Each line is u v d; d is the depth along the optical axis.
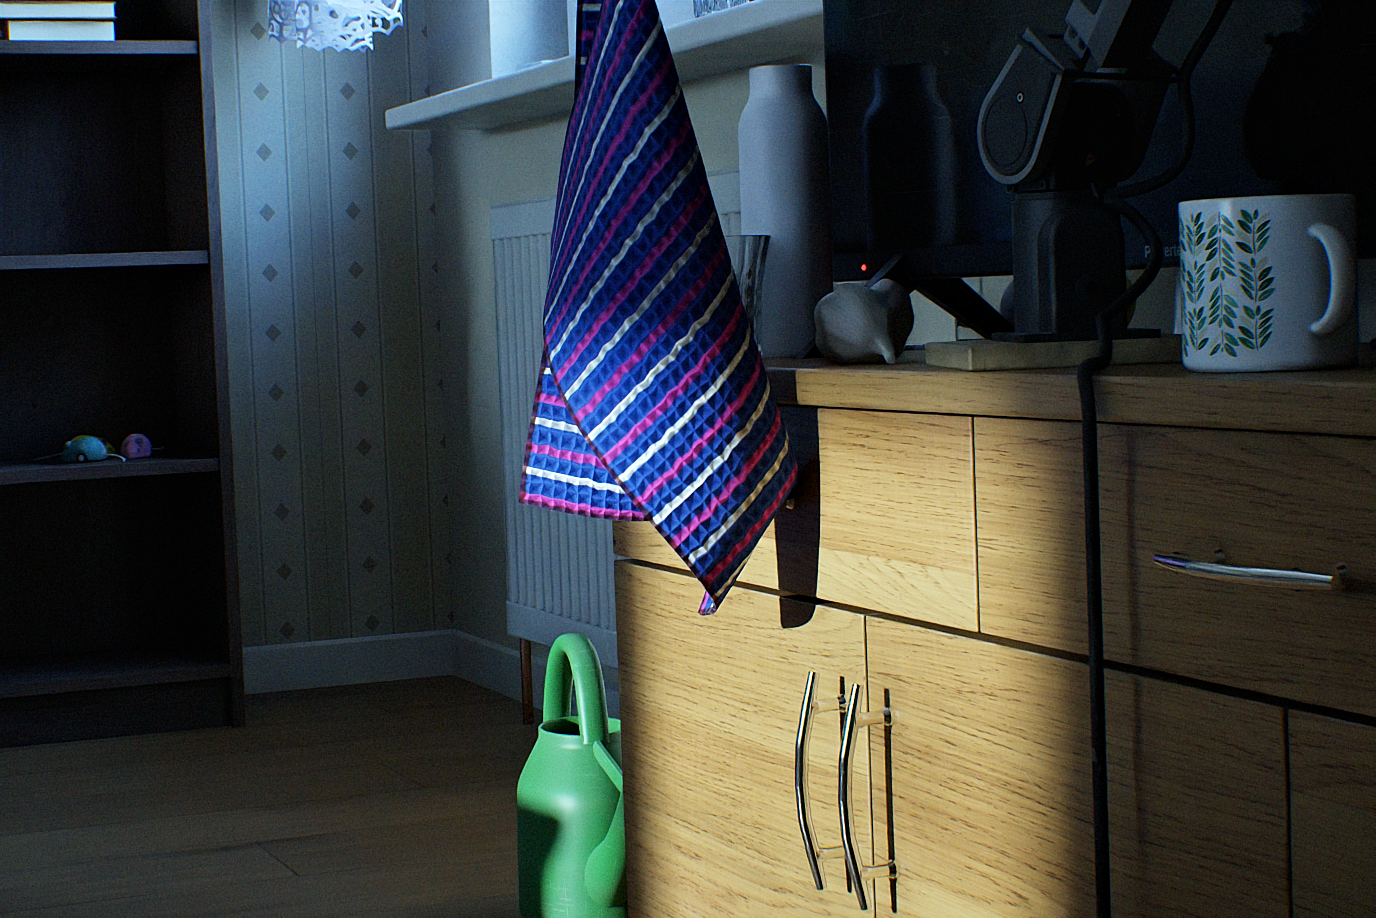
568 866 2.304
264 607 3.877
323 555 3.908
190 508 3.739
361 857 2.680
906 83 1.905
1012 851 1.465
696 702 1.889
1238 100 1.521
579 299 1.657
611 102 1.649
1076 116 1.494
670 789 1.947
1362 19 1.410
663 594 1.936
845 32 1.993
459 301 3.867
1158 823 1.322
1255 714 1.237
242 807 2.978
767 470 1.651
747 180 1.966
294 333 3.877
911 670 1.568
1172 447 1.290
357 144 3.902
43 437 3.720
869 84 1.961
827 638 1.675
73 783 3.176
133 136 3.751
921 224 1.897
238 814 2.937
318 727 3.531
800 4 2.370
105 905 2.506
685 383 1.627
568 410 1.656
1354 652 1.163
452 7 3.813
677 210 1.630
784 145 1.949
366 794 3.028
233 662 3.554
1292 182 1.477
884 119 1.941
